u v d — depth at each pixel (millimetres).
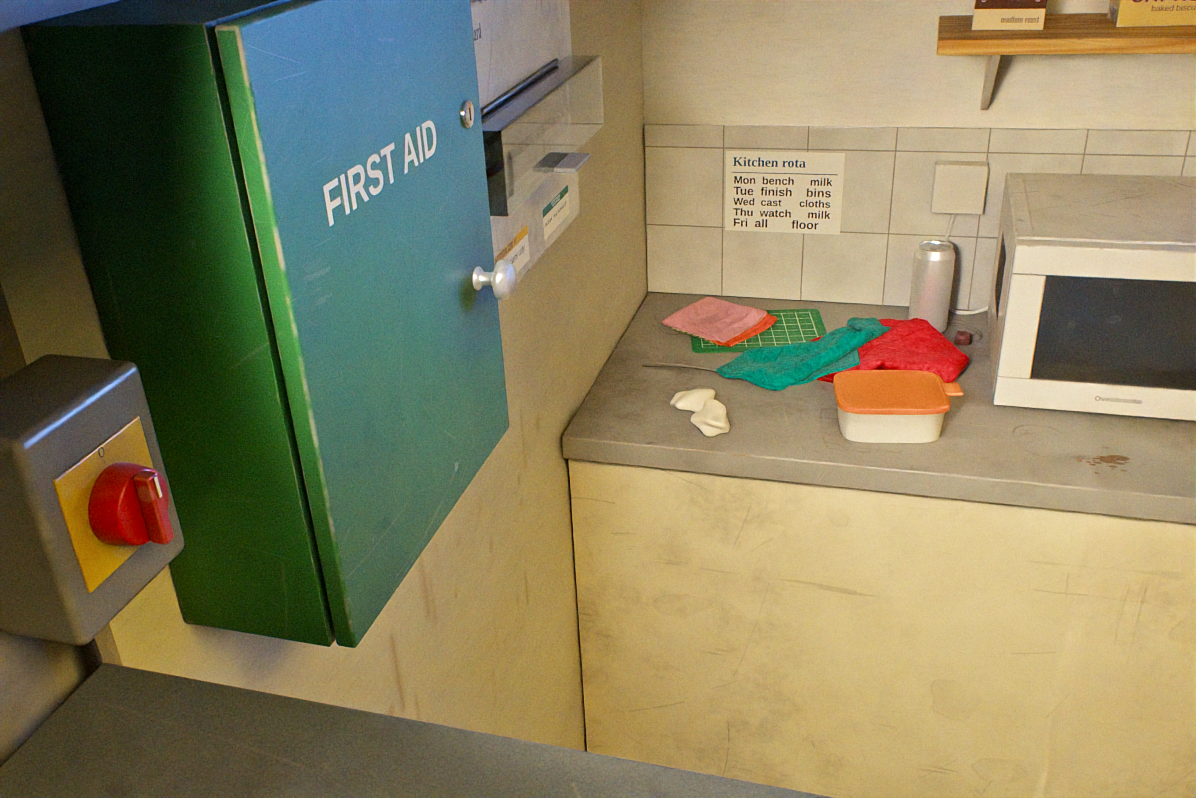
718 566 1760
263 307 660
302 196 653
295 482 716
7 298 630
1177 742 1661
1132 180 1768
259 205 625
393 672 1189
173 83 604
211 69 593
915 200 1957
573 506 1790
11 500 562
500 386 1010
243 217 632
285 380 680
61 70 622
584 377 1815
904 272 2022
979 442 1610
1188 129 1786
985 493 1536
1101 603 1590
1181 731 1650
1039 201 1707
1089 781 1742
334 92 677
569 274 1681
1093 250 1529
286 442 702
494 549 1466
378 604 803
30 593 593
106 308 694
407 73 771
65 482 574
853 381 1676
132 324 694
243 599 783
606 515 1779
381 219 753
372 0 713
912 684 1755
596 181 1778
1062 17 1729
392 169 762
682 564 1779
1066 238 1563
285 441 702
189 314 676
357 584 767
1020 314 1600
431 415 865
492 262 962
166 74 603
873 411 1595
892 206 1973
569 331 1709
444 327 874
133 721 610
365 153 723
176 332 686
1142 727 1667
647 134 2045
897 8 1830
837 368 1786
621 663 1918
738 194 2046
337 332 708
